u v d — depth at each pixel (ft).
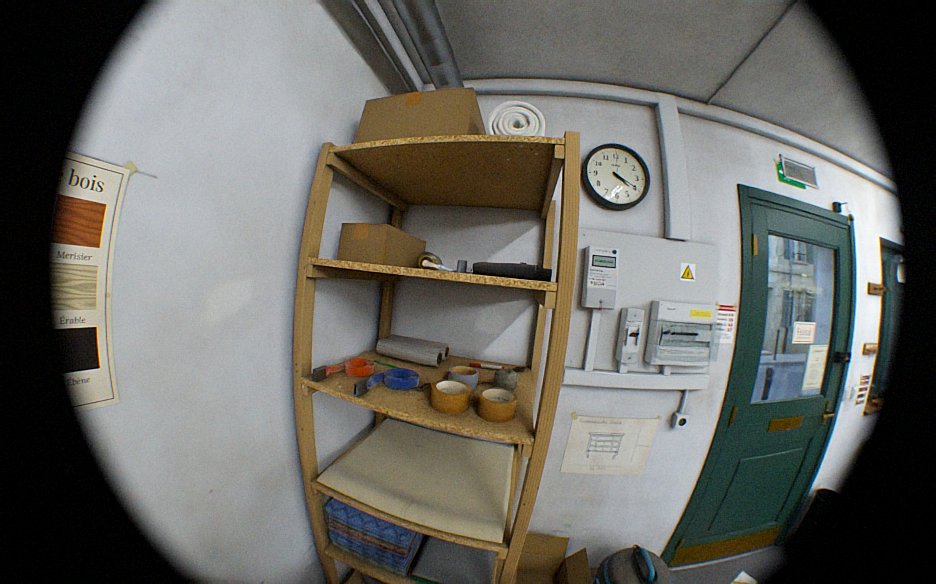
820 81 1.360
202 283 1.186
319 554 1.828
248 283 1.556
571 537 2.863
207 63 0.883
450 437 3.200
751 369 2.570
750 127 2.632
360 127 2.180
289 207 1.881
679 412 2.734
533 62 3.010
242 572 0.945
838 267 2.231
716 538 2.286
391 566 1.777
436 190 2.942
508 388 2.301
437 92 2.050
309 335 2.046
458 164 2.185
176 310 1.007
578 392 3.083
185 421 0.971
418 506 1.829
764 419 2.416
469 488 2.235
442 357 3.076
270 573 1.194
